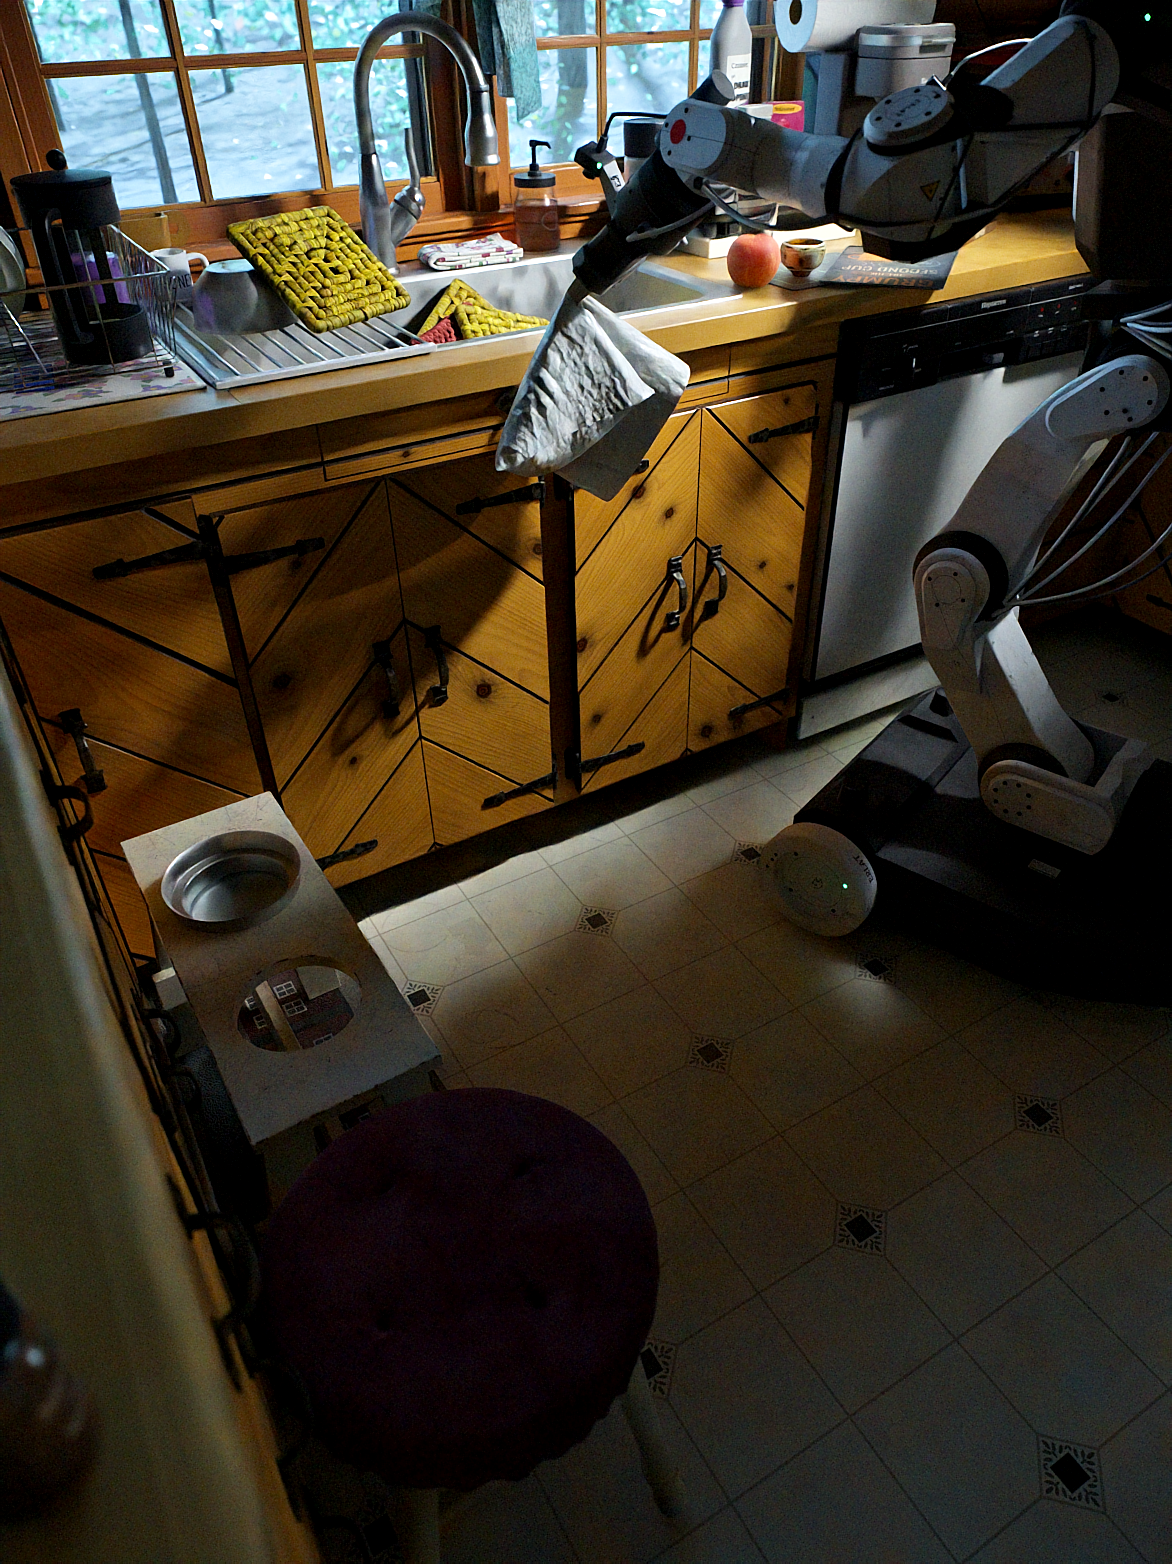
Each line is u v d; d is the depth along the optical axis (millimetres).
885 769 1895
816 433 1843
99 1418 391
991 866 1720
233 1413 417
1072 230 2045
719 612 1911
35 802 691
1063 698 2413
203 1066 1637
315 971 1707
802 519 1899
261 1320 893
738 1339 1303
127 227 1679
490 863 2004
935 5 2027
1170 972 1583
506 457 1375
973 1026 1678
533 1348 857
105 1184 467
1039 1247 1389
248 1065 1146
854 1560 1121
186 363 1451
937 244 1028
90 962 585
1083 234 1268
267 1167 1137
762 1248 1395
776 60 2153
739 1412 1238
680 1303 1340
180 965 1263
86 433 1240
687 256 1926
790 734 2321
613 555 1724
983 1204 1438
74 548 1299
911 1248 1391
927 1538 1136
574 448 1425
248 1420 565
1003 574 1555
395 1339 869
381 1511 1165
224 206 1783
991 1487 1172
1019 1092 1579
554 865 1997
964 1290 1346
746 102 1960
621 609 1791
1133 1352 1283
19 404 1309
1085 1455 1196
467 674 1697
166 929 1312
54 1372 349
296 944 1288
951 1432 1217
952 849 1755
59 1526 364
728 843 2037
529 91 1826
